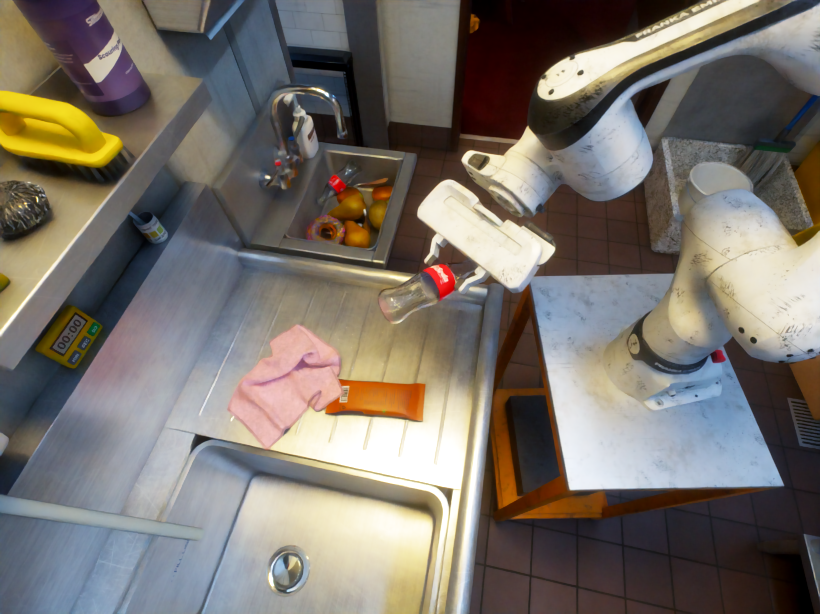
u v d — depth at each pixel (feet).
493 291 3.028
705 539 4.811
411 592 3.073
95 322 2.134
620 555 4.748
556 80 1.393
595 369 2.764
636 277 3.134
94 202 1.576
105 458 2.283
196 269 2.788
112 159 1.614
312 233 3.868
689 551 4.754
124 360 2.304
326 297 3.205
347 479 2.808
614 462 2.462
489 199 7.661
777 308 1.581
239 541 3.268
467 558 2.178
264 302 3.194
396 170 4.208
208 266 2.912
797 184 6.555
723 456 2.466
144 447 2.572
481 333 2.915
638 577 4.637
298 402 2.771
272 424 2.689
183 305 2.717
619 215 7.391
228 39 2.983
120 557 2.341
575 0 11.456
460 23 6.324
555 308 3.011
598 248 7.022
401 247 7.126
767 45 1.177
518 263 1.797
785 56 1.191
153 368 2.538
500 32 10.677
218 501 3.032
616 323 2.938
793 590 4.546
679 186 7.543
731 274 1.730
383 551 3.211
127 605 2.260
